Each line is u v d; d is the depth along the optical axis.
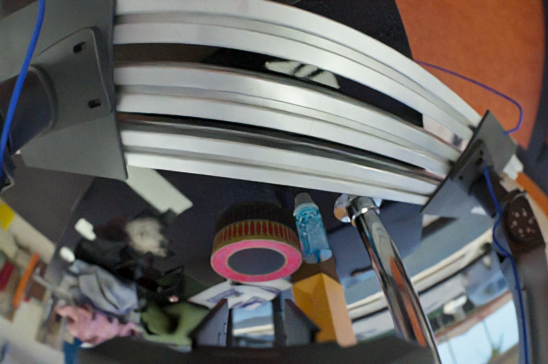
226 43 0.115
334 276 0.479
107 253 0.349
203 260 0.372
